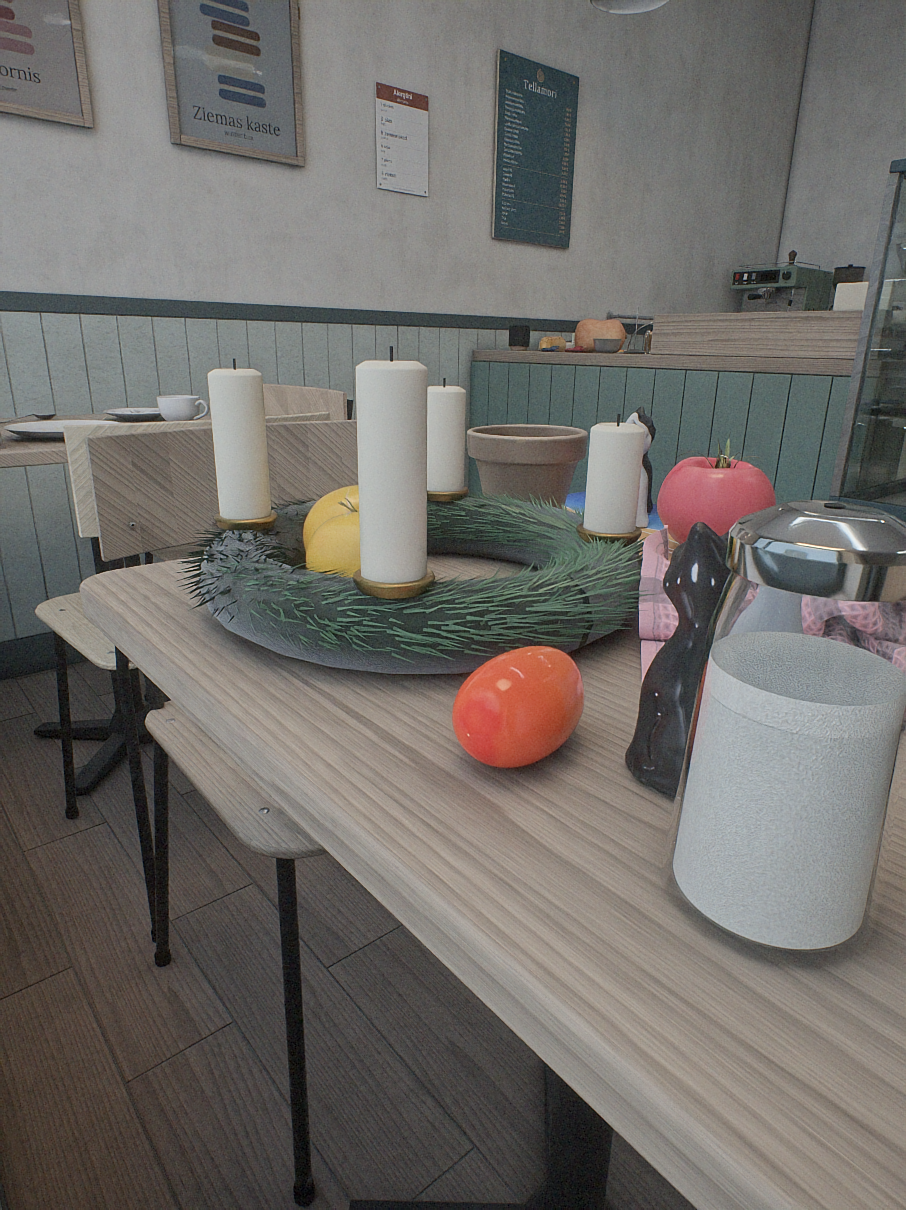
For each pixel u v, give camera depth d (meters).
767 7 3.459
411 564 0.389
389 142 2.420
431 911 0.252
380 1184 0.857
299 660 0.435
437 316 2.718
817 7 3.666
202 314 2.184
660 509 0.655
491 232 2.784
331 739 0.349
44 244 1.897
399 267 2.573
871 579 0.190
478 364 2.845
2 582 2.034
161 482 0.938
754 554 0.205
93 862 1.374
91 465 0.861
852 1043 0.200
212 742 0.892
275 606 0.407
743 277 3.699
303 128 2.239
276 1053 1.012
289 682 0.406
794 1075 0.191
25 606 2.087
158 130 1.995
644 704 0.314
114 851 1.405
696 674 0.295
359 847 0.284
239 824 0.742
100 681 2.100
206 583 0.464
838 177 3.744
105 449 0.871
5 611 2.058
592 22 2.831
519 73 2.661
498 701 0.303
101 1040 1.026
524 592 0.397
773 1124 0.179
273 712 0.373
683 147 3.340
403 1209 0.805
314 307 2.403
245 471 0.511
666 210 3.377
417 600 0.397
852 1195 0.164
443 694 0.396
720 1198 0.175
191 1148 0.891
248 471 0.512
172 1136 0.904
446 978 1.137
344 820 0.292
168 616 0.500
